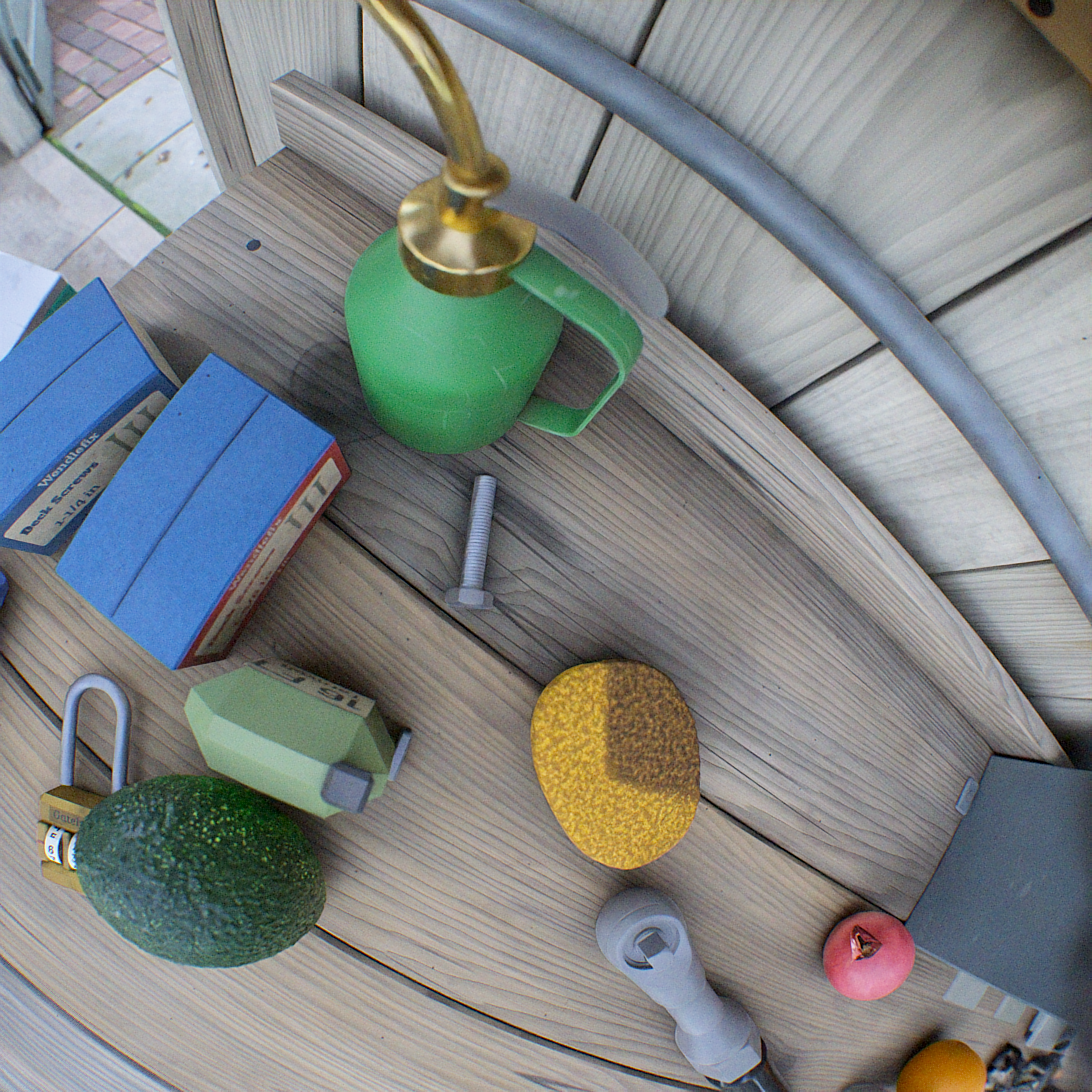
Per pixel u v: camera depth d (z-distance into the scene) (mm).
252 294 221
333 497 218
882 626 281
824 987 249
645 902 202
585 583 244
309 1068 177
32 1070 126
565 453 249
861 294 152
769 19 106
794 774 259
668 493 260
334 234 234
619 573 248
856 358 204
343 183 239
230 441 166
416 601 224
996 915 220
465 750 221
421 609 224
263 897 139
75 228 938
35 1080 124
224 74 246
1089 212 91
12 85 692
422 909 206
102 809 126
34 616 177
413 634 222
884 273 152
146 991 163
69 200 935
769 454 228
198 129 323
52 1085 127
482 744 223
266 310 222
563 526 245
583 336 241
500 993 208
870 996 211
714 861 242
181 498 160
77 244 939
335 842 201
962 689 272
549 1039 211
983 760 300
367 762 158
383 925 200
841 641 277
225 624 178
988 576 239
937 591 244
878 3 84
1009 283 127
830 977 229
